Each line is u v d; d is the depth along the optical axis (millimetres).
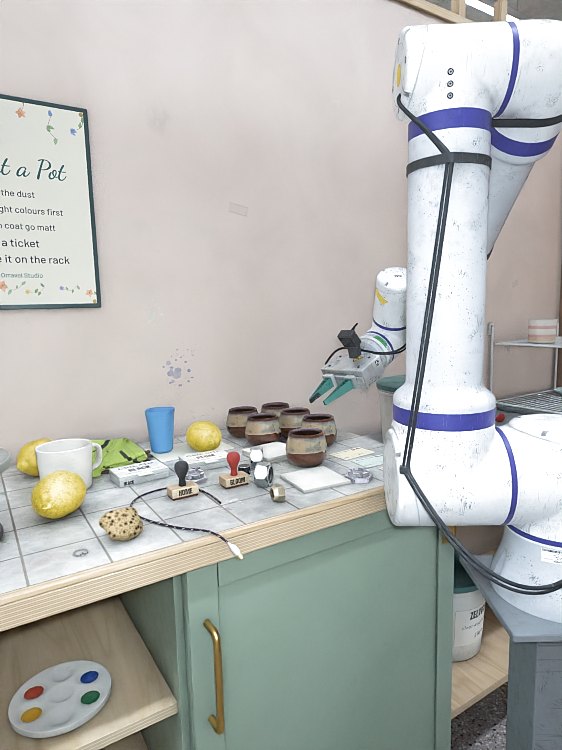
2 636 962
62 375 1158
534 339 1877
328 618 899
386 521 948
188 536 738
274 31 1362
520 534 804
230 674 799
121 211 1194
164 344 1281
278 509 828
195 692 762
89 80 1130
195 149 1276
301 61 1415
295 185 1444
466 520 773
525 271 2073
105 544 719
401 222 1677
